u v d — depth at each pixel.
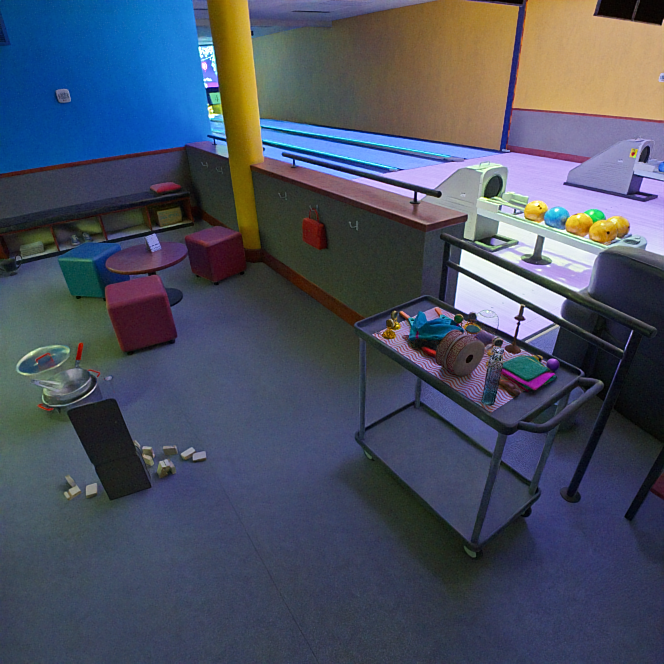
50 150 4.664
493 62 9.166
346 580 1.621
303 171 3.531
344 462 2.124
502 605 1.513
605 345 1.547
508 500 1.738
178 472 2.100
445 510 1.713
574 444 2.156
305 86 15.563
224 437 2.297
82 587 1.613
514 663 1.351
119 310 2.799
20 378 2.812
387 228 2.522
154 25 4.675
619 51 7.093
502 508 1.708
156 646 1.433
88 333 3.291
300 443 2.243
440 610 1.511
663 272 1.810
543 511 1.837
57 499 1.972
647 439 2.156
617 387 1.541
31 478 2.082
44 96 4.417
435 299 1.904
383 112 12.601
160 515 1.892
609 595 1.515
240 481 2.044
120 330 2.865
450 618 1.486
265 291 3.803
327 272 3.312
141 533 1.816
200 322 3.373
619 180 6.085
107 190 5.167
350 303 3.165
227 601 1.565
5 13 3.937
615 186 6.164
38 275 4.351
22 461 2.180
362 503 1.917
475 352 1.426
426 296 1.933
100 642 1.443
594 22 7.255
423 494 1.784
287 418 2.408
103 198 5.181
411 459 1.948
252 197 4.048
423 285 2.438
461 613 1.498
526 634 1.425
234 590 1.600
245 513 1.892
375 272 2.769
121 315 2.821
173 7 4.694
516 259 4.220
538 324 3.158
